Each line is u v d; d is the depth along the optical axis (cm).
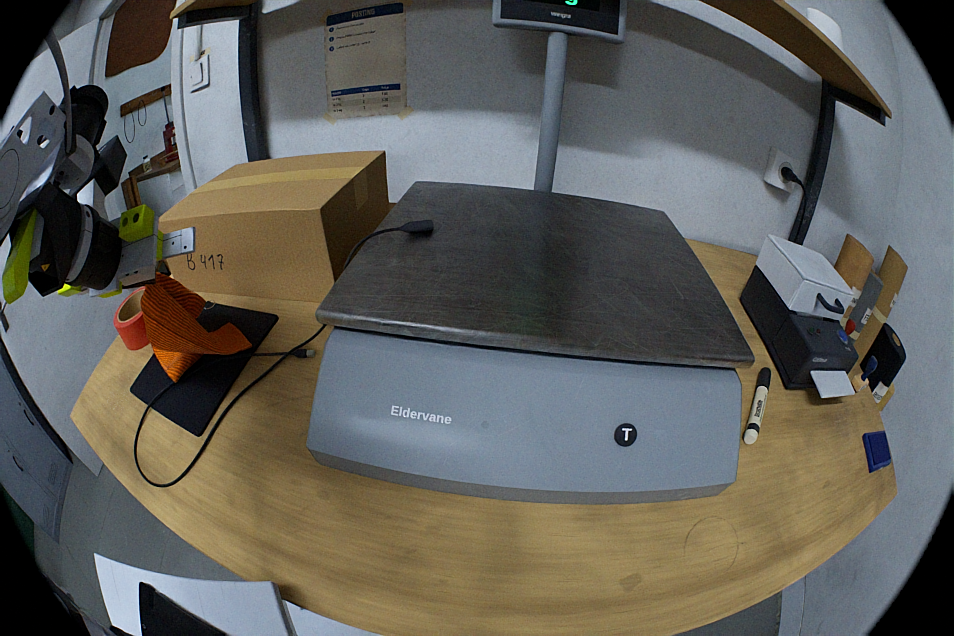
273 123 60.9
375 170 50.8
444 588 19.5
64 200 7.3
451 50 50.4
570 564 21.0
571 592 19.1
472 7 44.5
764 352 38.8
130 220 15.8
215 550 17.8
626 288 30.6
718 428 23.1
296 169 47.3
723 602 15.1
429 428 24.3
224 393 30.6
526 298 28.8
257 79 52.1
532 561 21.4
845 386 26.7
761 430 29.0
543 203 44.7
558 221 40.6
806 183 48.5
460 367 25.8
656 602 17.2
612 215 43.5
